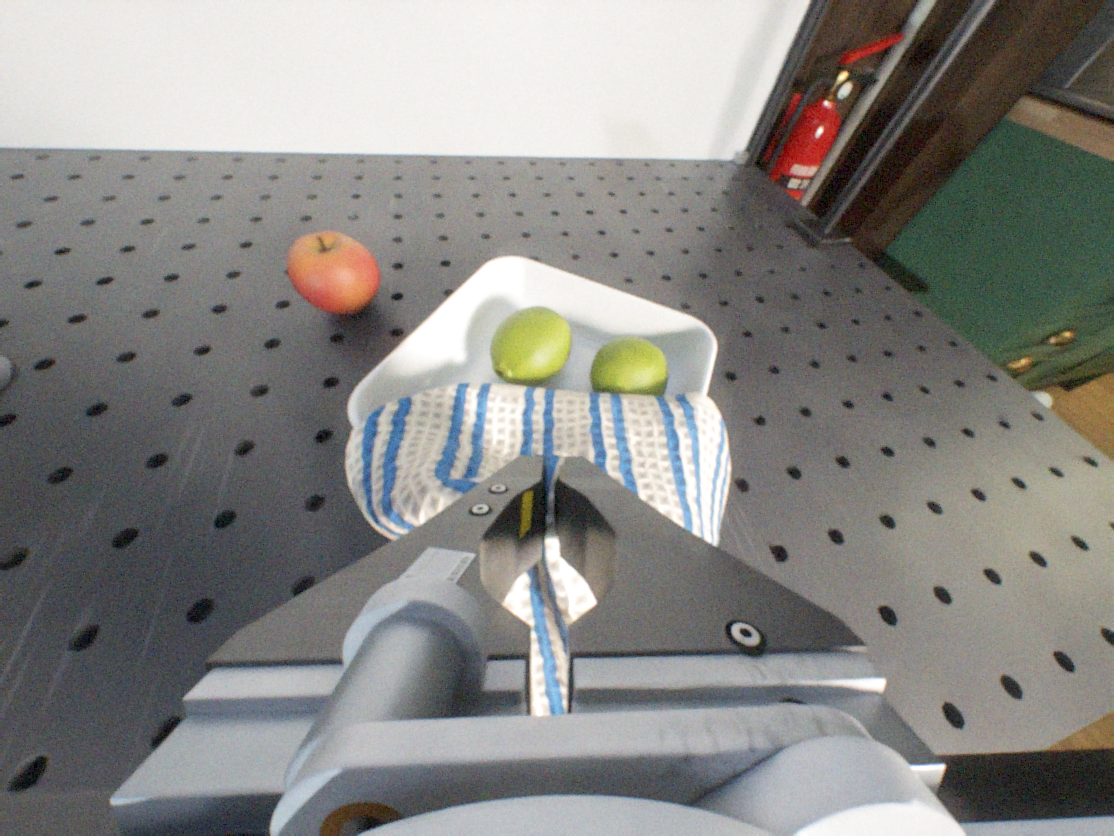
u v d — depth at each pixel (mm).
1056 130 783
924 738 200
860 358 384
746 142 662
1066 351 1114
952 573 257
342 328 329
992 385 382
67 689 175
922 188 952
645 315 301
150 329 304
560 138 580
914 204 991
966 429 343
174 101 443
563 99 540
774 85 593
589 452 204
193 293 334
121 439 248
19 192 391
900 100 883
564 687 160
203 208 411
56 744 164
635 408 229
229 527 223
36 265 332
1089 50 753
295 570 214
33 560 203
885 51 828
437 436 205
